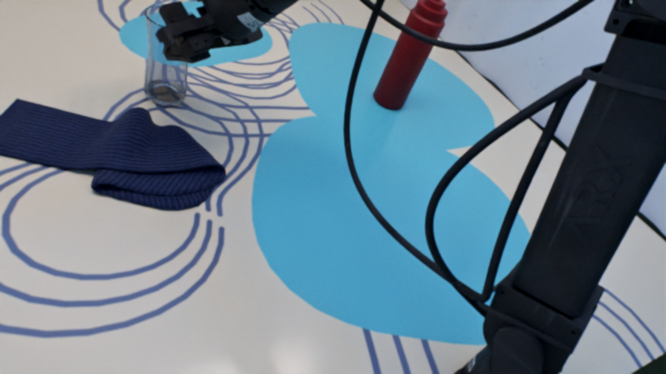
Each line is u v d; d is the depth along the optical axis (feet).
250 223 1.596
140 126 1.646
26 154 1.498
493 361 1.176
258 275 1.452
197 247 1.457
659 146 0.833
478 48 1.415
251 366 1.237
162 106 1.905
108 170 1.521
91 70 1.930
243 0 1.418
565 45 2.710
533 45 2.912
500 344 1.144
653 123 0.827
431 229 1.118
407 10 3.741
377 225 1.789
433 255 1.163
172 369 1.170
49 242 1.316
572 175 0.946
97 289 1.260
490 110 2.861
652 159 0.846
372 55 2.909
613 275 2.027
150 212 1.499
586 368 1.597
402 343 1.436
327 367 1.302
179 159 1.652
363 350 1.376
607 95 0.859
